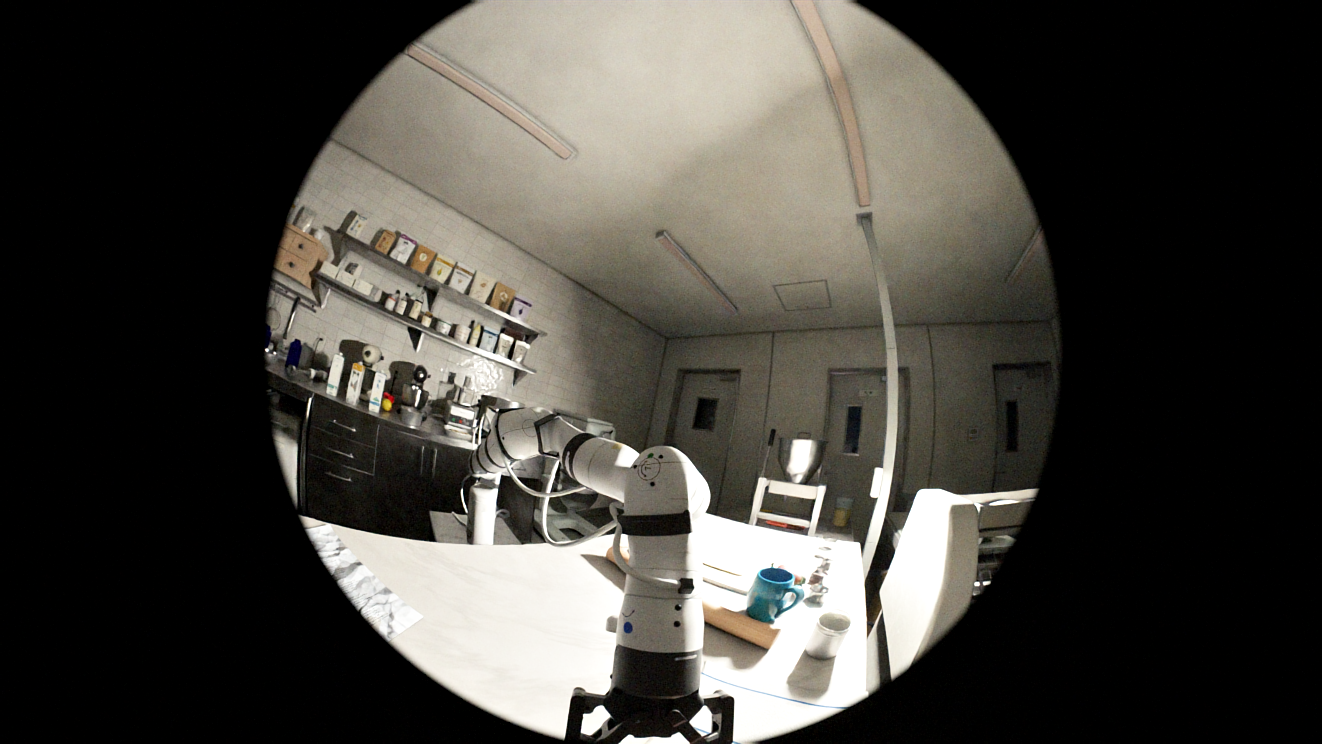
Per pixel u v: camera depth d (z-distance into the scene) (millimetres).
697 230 1673
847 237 1328
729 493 2588
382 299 1205
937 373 1629
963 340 1483
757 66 574
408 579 181
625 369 3249
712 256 1913
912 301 1617
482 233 1859
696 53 573
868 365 2143
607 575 460
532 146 1097
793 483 1134
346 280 831
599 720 87
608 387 3031
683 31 482
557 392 2508
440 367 1621
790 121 780
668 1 358
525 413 424
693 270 2057
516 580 334
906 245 1153
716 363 3265
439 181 1270
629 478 239
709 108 827
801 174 1040
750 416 2774
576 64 637
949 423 1417
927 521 300
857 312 2080
